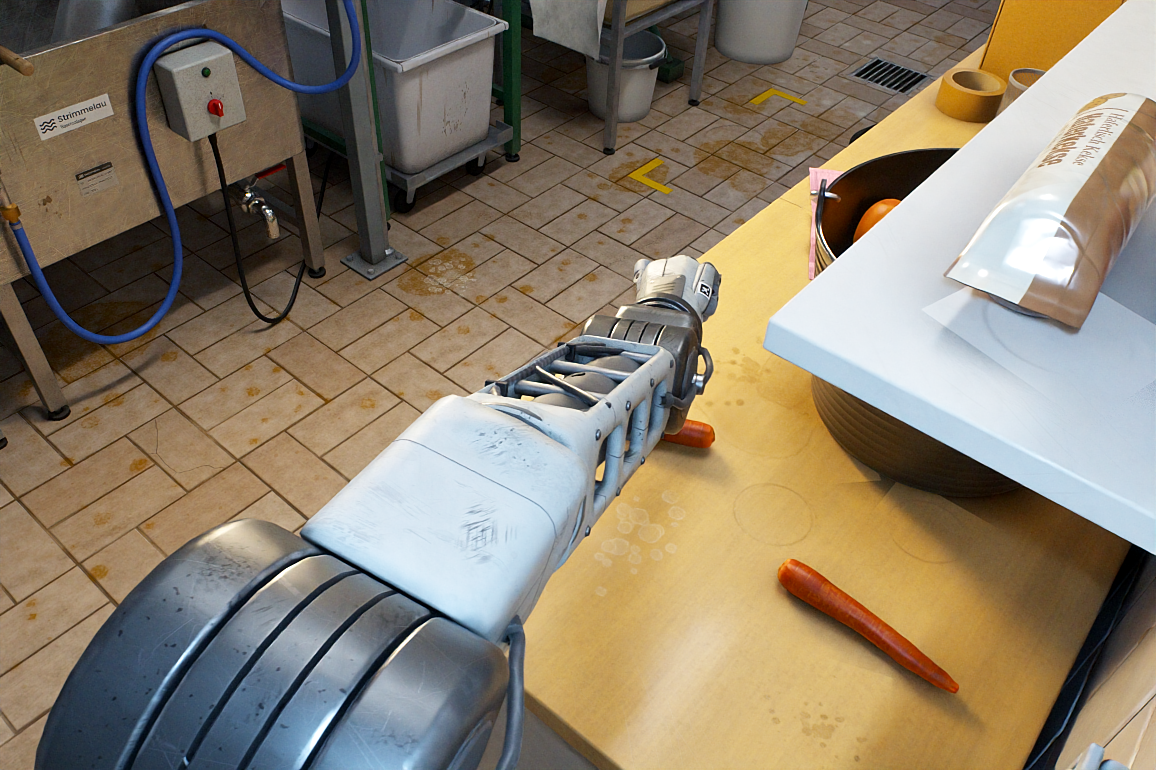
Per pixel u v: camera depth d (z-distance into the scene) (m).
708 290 0.772
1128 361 0.422
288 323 2.366
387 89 2.488
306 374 2.230
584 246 2.673
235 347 2.290
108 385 2.172
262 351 2.283
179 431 2.075
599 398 0.484
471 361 2.290
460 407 0.385
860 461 0.930
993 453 0.389
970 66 1.668
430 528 0.327
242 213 2.721
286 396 2.172
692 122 3.258
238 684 0.248
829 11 4.082
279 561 0.282
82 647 1.676
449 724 0.251
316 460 2.031
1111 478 0.368
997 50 1.546
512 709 0.314
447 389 2.213
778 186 2.965
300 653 0.255
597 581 0.821
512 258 2.614
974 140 0.572
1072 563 0.858
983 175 0.541
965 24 4.048
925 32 3.958
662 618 0.796
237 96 1.943
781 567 0.816
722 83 3.498
